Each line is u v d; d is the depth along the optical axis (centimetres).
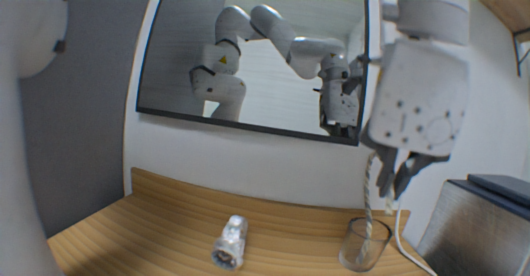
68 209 18.9
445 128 12.4
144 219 27.1
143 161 35.1
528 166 21.3
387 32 26.5
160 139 34.3
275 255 25.3
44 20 5.4
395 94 14.1
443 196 28.4
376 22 29.4
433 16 9.0
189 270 19.1
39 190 13.5
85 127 23.7
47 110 15.4
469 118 28.3
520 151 25.1
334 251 26.8
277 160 32.7
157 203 33.5
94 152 26.3
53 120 16.7
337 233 31.1
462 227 19.9
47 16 5.6
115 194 32.1
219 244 18.8
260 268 22.1
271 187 33.1
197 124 33.5
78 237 15.9
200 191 32.6
